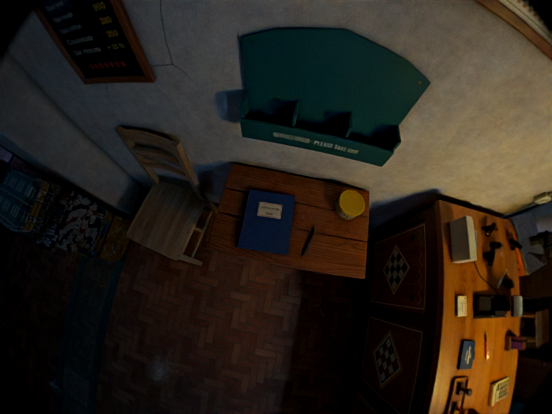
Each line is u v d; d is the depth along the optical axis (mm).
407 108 503
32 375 902
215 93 613
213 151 954
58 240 815
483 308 637
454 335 603
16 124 519
